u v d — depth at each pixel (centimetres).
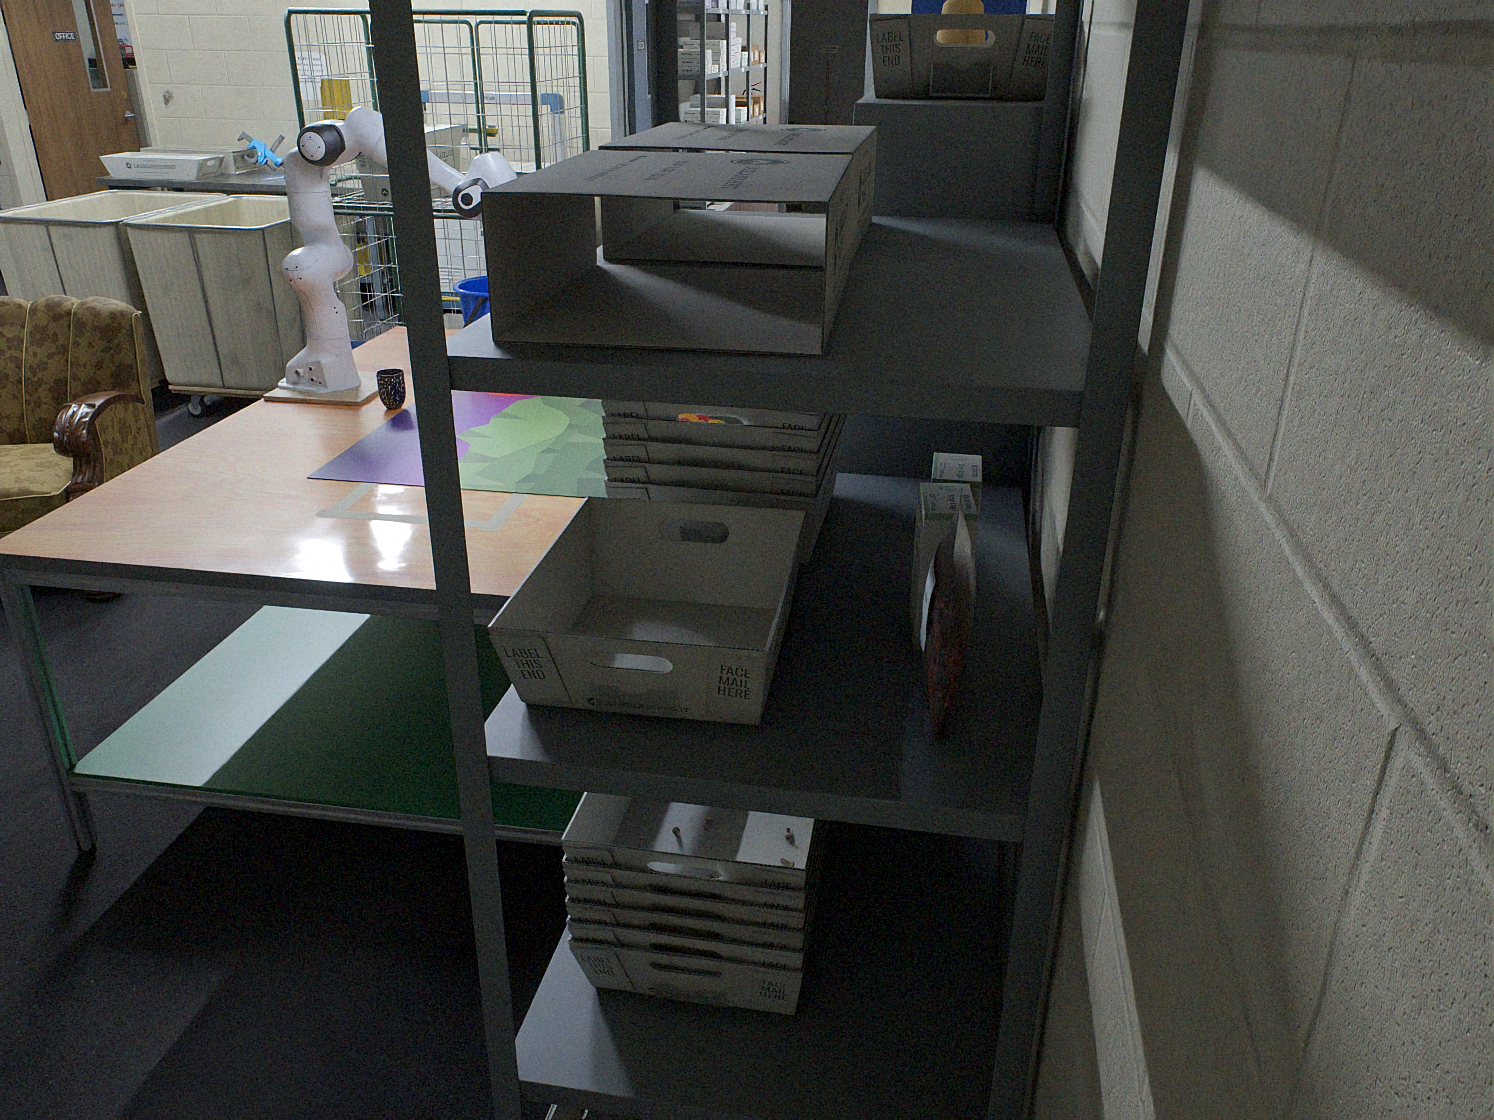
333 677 288.8
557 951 159.0
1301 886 47.5
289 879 255.8
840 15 1202.4
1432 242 39.7
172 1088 206.1
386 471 271.7
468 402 321.0
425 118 705.9
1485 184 36.2
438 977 229.9
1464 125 38.0
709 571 151.4
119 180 713.2
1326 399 49.2
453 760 256.8
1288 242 56.8
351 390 326.7
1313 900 46.0
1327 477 48.3
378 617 317.9
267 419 307.1
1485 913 32.5
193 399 543.8
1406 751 38.4
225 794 247.4
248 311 513.9
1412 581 39.1
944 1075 140.8
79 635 355.8
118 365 405.3
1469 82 38.0
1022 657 139.9
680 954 144.1
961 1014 149.4
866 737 124.1
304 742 262.9
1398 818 38.7
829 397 98.3
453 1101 203.8
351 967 232.2
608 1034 146.1
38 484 365.7
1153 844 76.3
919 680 134.9
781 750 121.7
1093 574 99.9
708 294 125.6
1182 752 70.1
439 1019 220.3
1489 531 34.0
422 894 251.6
